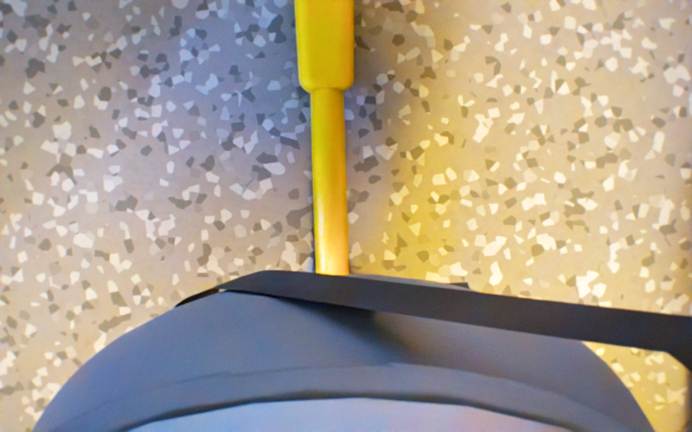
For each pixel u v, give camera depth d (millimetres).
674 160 212
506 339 100
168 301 218
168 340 102
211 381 63
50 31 215
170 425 60
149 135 216
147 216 217
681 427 216
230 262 217
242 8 213
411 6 212
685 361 69
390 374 63
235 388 62
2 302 219
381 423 57
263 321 100
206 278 217
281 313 102
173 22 214
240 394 62
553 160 213
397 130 214
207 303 110
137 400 64
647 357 215
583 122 213
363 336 96
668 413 216
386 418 58
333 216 204
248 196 216
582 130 213
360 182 215
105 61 215
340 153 205
